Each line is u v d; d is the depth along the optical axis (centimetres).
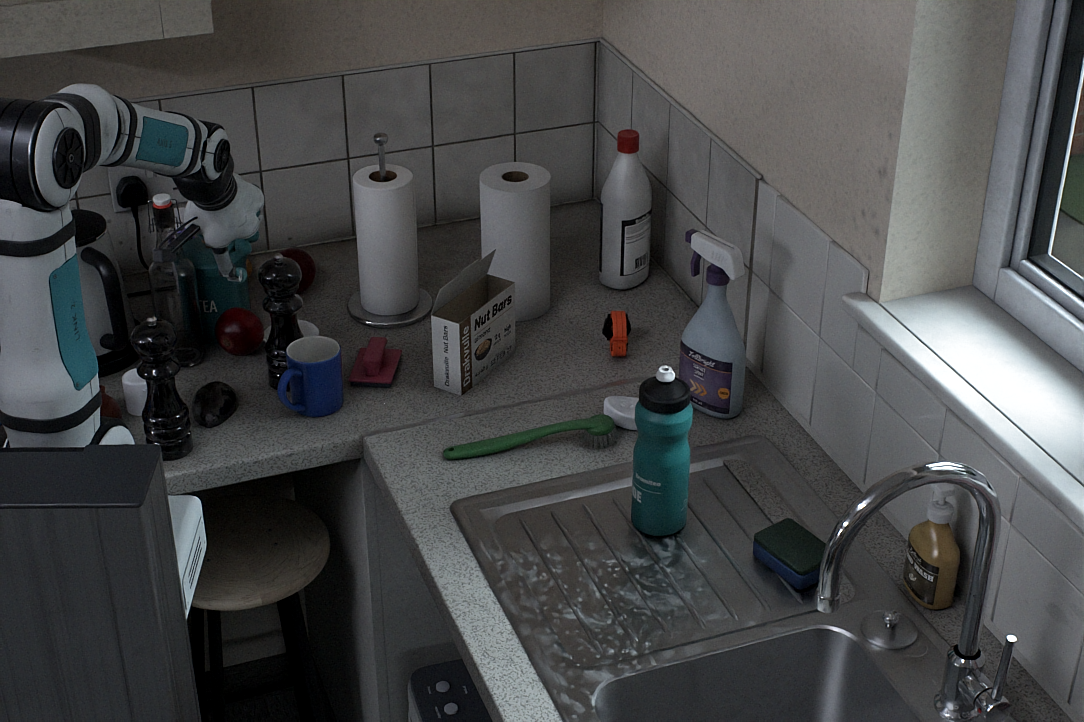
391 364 245.4
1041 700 185.1
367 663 263.8
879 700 190.5
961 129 200.0
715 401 233.5
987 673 189.0
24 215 150.9
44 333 156.7
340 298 265.9
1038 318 200.5
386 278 255.2
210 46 259.2
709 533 212.3
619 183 259.1
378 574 247.8
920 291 210.9
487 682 187.6
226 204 199.9
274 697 315.7
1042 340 200.7
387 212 249.2
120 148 166.2
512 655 191.6
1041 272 202.4
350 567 262.2
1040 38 190.8
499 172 253.2
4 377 158.5
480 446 226.0
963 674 178.9
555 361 248.9
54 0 216.8
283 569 254.6
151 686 159.0
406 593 251.7
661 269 273.8
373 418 235.2
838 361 220.9
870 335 212.3
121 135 165.3
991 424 184.9
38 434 160.3
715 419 235.1
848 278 214.0
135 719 161.3
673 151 261.0
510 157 287.7
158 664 157.5
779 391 240.1
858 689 194.9
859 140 206.5
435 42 272.6
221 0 256.2
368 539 243.8
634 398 235.1
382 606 251.4
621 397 234.8
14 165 147.7
